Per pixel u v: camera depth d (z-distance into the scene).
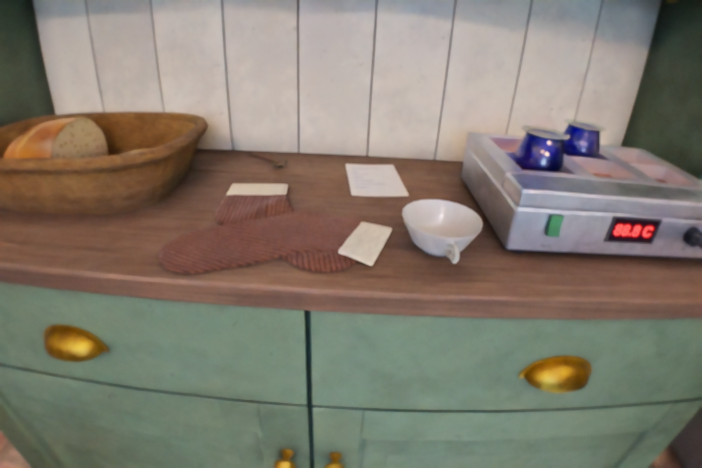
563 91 0.675
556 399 0.479
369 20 0.631
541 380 0.432
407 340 0.426
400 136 0.731
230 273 0.396
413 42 0.646
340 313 0.408
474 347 0.430
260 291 0.381
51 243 0.425
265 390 0.478
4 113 0.584
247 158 0.713
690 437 0.987
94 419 0.548
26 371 0.494
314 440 0.533
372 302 0.384
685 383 0.470
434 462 0.561
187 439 0.551
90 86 0.690
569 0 0.596
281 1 0.618
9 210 0.493
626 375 0.457
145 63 0.670
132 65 0.671
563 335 0.419
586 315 0.389
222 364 0.456
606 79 0.658
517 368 0.447
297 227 0.471
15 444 0.622
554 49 0.639
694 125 0.529
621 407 0.493
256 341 0.433
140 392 0.496
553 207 0.411
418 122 0.716
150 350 0.450
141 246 0.431
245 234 0.454
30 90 0.640
